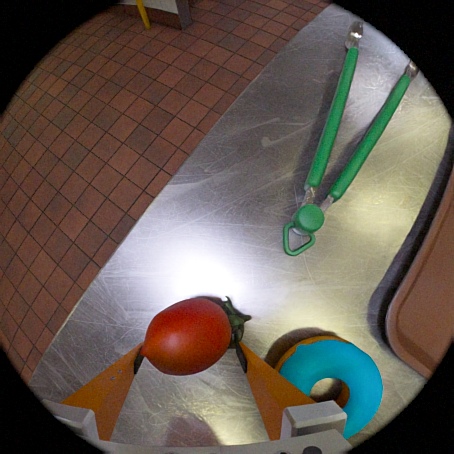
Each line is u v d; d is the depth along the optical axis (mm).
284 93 246
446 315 185
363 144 201
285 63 255
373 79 245
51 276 1146
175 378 196
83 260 1153
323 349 165
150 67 1382
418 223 209
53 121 1354
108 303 212
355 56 219
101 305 212
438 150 223
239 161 233
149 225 225
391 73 247
